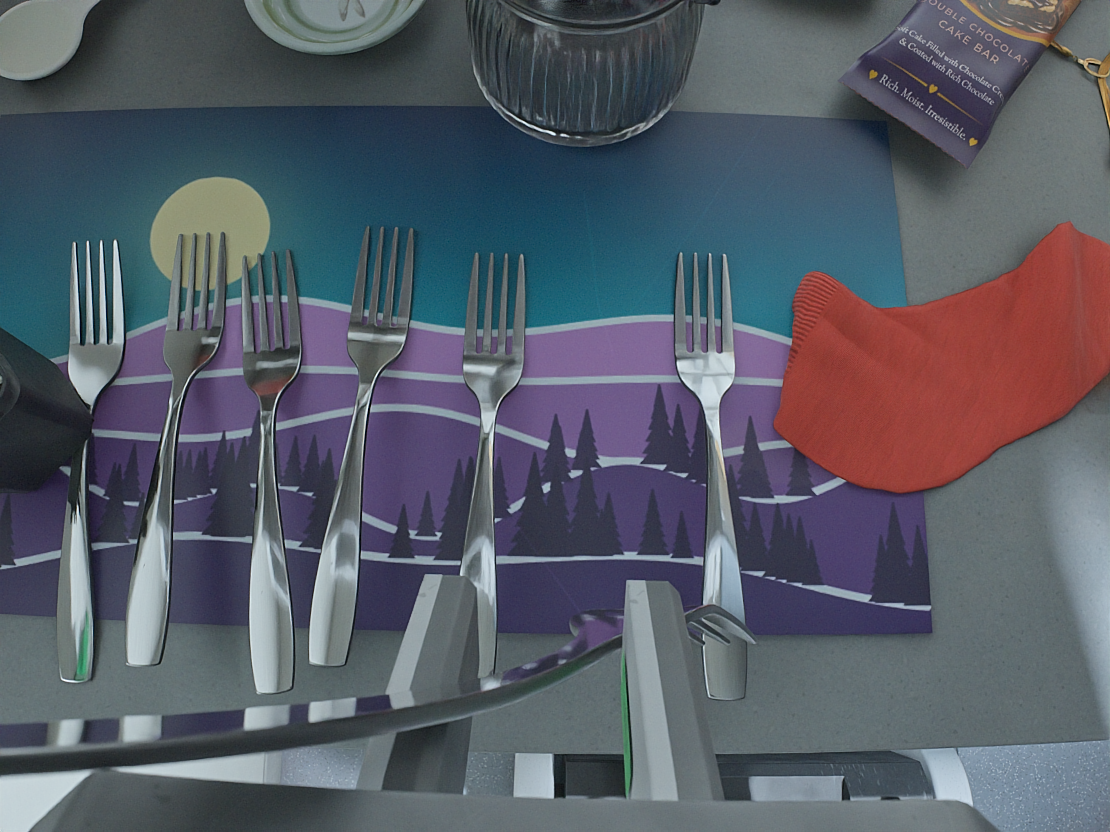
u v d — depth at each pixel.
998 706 0.352
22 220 0.392
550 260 0.392
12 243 0.390
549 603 0.357
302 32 0.408
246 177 0.399
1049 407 0.377
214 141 0.403
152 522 0.331
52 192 0.396
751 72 0.420
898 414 0.376
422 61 0.418
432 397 0.376
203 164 0.400
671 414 0.377
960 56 0.398
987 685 0.354
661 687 0.116
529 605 0.357
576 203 0.399
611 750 0.346
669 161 0.405
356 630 0.355
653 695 0.114
